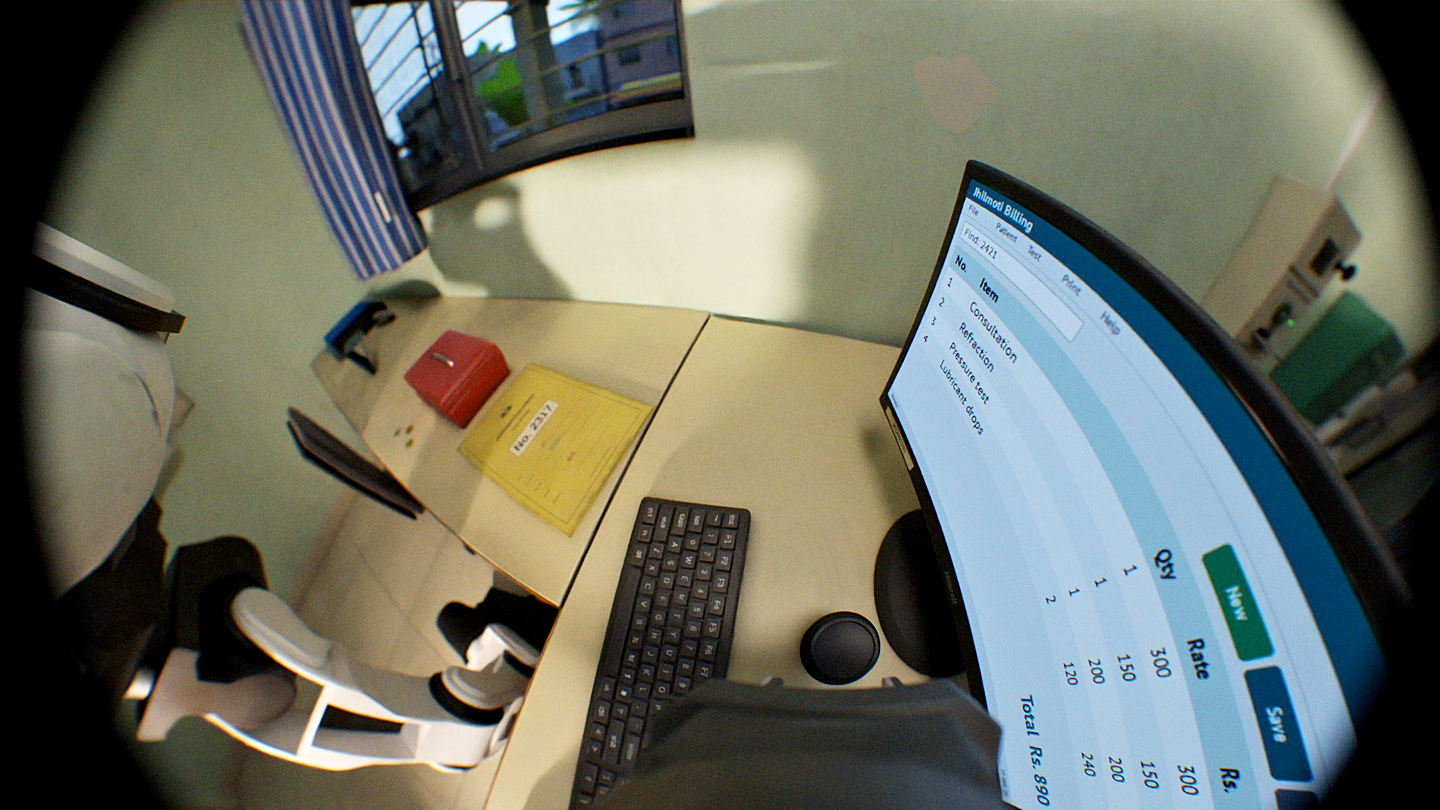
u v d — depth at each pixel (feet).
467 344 1.723
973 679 0.491
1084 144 0.670
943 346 0.769
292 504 2.143
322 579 2.279
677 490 1.350
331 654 0.379
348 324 2.765
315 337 2.653
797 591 1.048
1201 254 0.550
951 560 0.706
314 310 2.544
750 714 0.229
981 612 0.543
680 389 1.723
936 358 0.805
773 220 1.583
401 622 2.327
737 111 1.181
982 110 0.819
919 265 1.503
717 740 0.174
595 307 2.306
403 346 2.339
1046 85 0.588
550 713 0.689
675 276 2.026
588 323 2.176
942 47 0.683
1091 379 0.338
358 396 1.890
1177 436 0.179
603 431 1.542
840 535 1.179
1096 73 0.415
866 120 1.061
